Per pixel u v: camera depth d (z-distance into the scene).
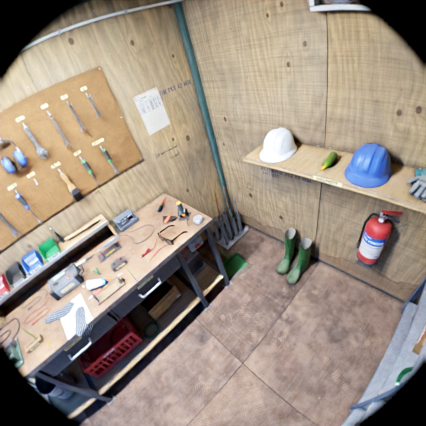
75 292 1.314
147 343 1.674
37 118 1.127
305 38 1.050
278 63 1.243
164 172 1.890
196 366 1.647
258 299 1.961
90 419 1.424
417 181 0.931
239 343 1.715
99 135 1.409
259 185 2.059
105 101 1.355
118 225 1.638
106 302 1.213
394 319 1.544
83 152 1.377
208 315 1.950
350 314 1.673
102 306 1.198
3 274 1.258
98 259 1.496
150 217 1.726
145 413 1.441
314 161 1.280
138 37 1.347
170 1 1.332
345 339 1.547
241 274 2.192
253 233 2.563
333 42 0.971
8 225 1.156
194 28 1.476
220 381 1.533
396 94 0.917
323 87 1.152
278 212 2.100
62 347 1.061
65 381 1.194
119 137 1.507
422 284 1.337
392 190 0.967
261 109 1.539
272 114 1.501
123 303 1.287
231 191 2.461
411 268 1.389
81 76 1.203
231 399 1.428
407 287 1.498
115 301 1.217
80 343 1.158
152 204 1.857
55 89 1.135
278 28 1.107
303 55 1.115
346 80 1.045
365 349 1.456
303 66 1.154
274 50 1.207
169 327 1.742
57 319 1.184
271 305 1.893
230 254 2.408
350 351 1.476
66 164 1.329
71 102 1.222
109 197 1.631
